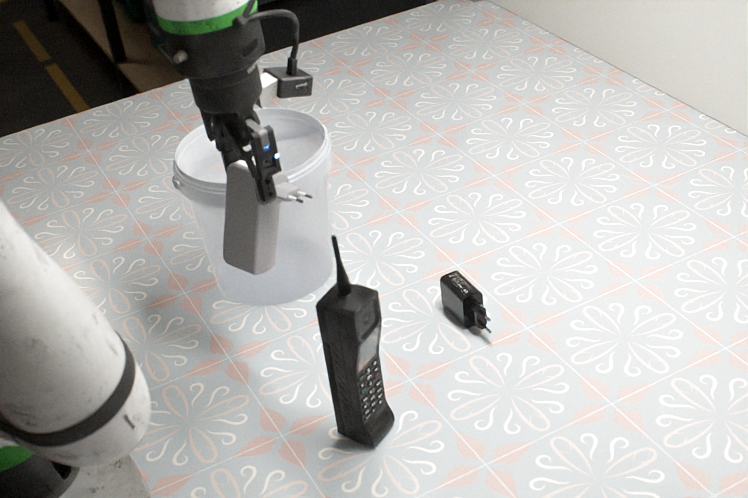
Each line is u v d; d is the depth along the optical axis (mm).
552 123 1794
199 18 1080
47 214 1728
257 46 1134
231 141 1196
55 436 964
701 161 1647
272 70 1219
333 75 2037
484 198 1627
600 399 1246
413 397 1284
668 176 1622
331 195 1681
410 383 1305
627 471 1152
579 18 1986
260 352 1384
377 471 1192
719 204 1546
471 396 1274
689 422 1201
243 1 1095
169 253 1596
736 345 1297
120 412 991
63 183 1806
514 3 2168
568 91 1882
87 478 1211
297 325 1422
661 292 1396
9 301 870
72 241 1653
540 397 1260
